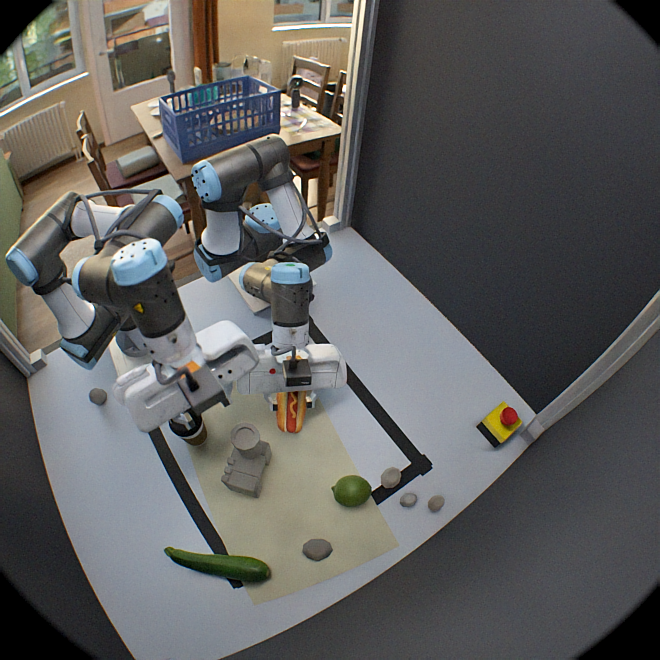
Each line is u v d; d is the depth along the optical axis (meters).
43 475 0.585
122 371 0.784
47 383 0.743
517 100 0.515
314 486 0.682
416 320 0.953
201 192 0.601
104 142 3.023
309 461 0.714
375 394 0.819
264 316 0.926
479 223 0.734
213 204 0.626
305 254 0.702
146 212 0.455
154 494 0.634
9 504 0.392
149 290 0.364
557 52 0.397
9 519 0.365
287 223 0.692
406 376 0.852
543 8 0.362
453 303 0.916
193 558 0.538
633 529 0.120
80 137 1.460
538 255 0.640
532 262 0.659
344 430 0.763
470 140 0.648
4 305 1.468
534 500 0.336
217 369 0.487
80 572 0.477
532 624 0.116
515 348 0.792
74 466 0.635
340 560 0.592
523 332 0.752
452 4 0.488
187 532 0.597
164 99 1.437
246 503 0.648
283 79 3.751
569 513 0.220
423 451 0.743
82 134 1.456
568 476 0.308
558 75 0.422
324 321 0.930
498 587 0.194
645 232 0.425
